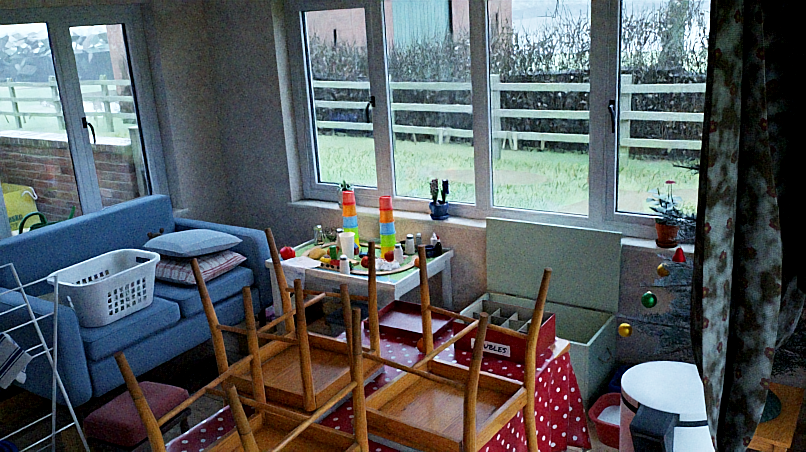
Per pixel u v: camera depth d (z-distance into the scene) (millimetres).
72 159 4287
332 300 4773
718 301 724
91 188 4384
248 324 2060
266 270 4308
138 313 3662
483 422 2087
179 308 3845
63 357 3286
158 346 3722
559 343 2624
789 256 771
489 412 2136
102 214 4156
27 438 3664
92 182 4386
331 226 4679
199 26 4780
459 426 2075
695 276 831
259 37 4586
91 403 3962
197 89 4822
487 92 3939
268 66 4610
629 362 3760
